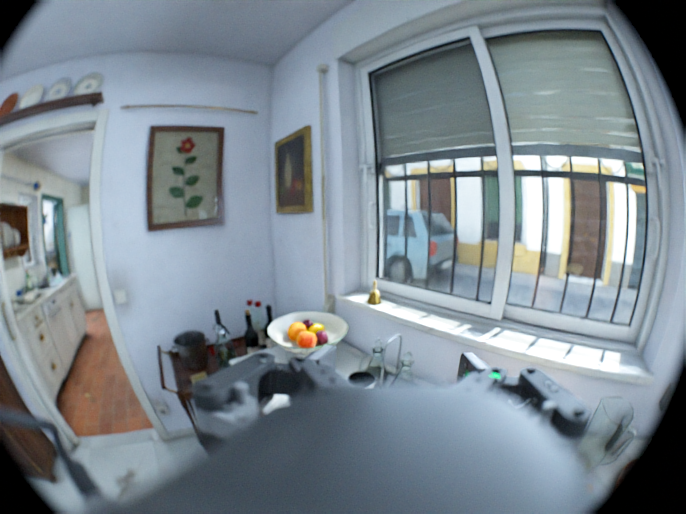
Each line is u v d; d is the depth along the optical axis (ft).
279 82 4.064
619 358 0.644
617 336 0.800
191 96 3.336
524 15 0.910
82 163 6.394
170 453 2.960
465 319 2.188
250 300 4.295
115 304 2.896
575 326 1.253
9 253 2.445
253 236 4.563
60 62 1.211
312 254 3.756
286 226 4.304
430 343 2.243
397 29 1.979
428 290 2.616
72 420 2.286
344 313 3.308
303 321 3.004
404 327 2.510
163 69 2.826
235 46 3.227
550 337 1.415
